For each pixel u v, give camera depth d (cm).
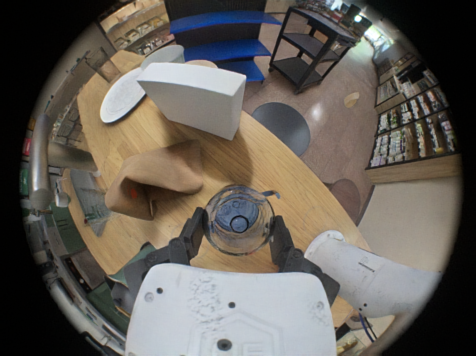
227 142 22.9
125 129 21.1
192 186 19.6
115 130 20.7
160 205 21.2
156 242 20.7
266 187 23.1
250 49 85.4
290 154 23.8
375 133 155.6
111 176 20.3
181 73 10.3
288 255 8.5
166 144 21.9
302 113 139.3
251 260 22.1
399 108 100.9
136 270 5.6
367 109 158.2
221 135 21.9
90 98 19.5
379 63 180.8
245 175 22.9
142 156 17.0
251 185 22.9
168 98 13.7
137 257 23.6
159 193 18.6
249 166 23.0
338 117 145.6
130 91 21.0
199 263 21.3
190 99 13.0
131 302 12.3
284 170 23.5
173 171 19.5
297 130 57.9
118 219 33.2
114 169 20.4
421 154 48.9
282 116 57.6
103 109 19.0
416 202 56.0
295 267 7.2
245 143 23.2
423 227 35.8
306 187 23.8
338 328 23.6
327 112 143.9
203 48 81.4
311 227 23.5
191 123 20.8
